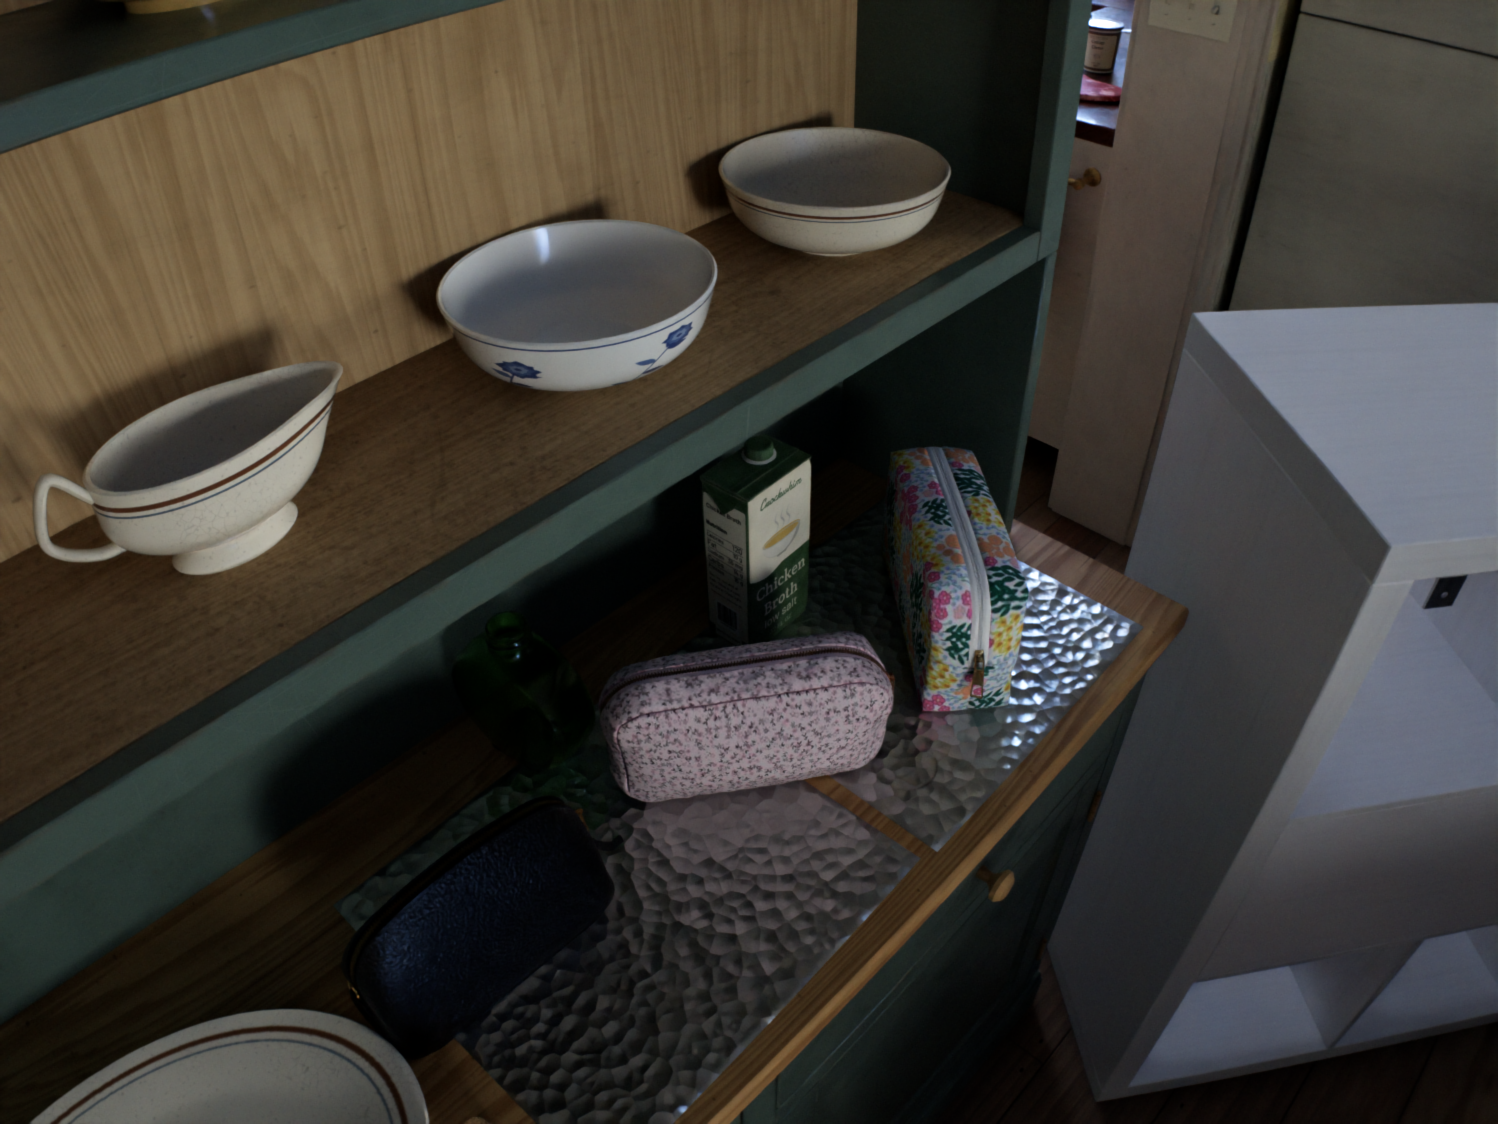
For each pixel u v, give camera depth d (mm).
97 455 568
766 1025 763
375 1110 701
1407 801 1045
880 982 920
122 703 529
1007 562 928
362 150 684
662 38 819
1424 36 1669
